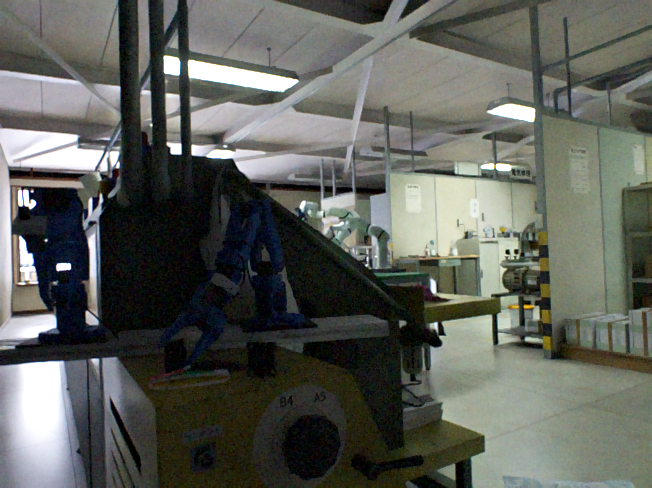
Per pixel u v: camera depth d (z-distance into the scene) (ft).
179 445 1.843
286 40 14.670
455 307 4.737
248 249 2.705
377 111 22.351
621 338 11.485
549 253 12.762
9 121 21.117
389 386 4.881
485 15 11.885
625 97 20.168
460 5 12.919
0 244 22.265
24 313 29.336
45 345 2.650
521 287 14.476
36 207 2.148
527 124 25.781
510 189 26.026
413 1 12.230
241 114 22.131
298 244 4.381
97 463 4.128
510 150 28.919
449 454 4.891
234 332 2.931
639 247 15.355
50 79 15.468
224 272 2.378
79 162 29.202
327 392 2.202
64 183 30.786
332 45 15.143
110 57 15.393
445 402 9.415
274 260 2.876
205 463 1.884
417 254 22.259
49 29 13.377
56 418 9.268
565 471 6.330
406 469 4.583
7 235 26.563
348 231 14.905
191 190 3.507
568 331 12.663
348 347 4.547
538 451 6.987
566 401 9.182
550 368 11.711
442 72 17.786
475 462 6.711
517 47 15.771
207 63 13.477
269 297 2.886
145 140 4.763
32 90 18.024
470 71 17.785
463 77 18.379
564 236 13.157
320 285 4.489
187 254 3.840
